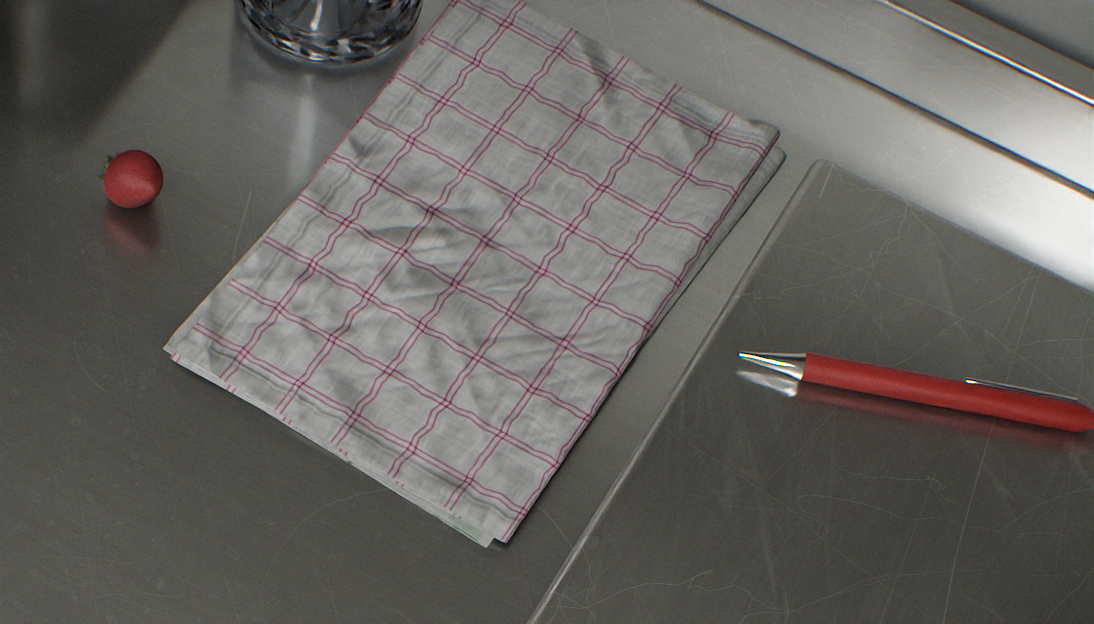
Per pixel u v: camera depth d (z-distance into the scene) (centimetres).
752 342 99.2
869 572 95.2
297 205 111.6
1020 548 96.3
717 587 94.2
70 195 111.1
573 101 115.7
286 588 103.6
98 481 104.9
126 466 105.4
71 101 113.4
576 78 116.3
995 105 115.7
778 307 100.1
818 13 116.6
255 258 110.1
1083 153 115.4
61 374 107.0
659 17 119.0
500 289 110.7
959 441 98.2
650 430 97.1
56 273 109.3
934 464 97.6
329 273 110.2
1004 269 102.1
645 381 109.9
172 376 107.6
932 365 99.6
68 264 109.5
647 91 116.4
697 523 95.3
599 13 118.7
